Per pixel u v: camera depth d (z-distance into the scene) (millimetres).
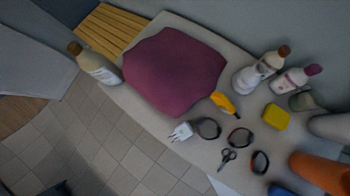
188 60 454
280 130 402
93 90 1430
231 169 400
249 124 429
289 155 387
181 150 428
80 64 318
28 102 1484
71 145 1296
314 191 357
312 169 298
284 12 264
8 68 1010
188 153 424
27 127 1396
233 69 477
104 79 419
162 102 376
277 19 290
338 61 283
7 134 1392
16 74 1047
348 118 303
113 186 1163
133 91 487
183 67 431
